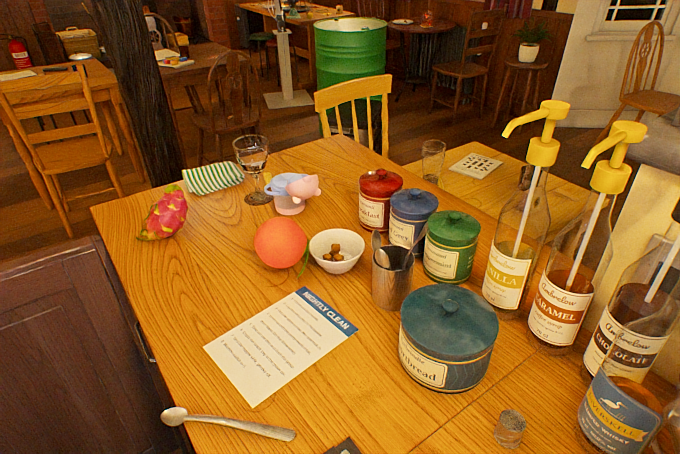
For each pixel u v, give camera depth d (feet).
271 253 2.556
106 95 9.288
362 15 17.729
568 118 12.796
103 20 6.529
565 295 2.003
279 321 2.452
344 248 2.910
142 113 7.416
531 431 1.915
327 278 2.748
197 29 22.062
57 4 18.841
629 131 1.606
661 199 1.864
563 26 11.652
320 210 3.401
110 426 4.208
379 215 3.031
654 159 1.788
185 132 13.112
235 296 2.629
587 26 11.451
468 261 2.589
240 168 4.008
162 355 2.280
